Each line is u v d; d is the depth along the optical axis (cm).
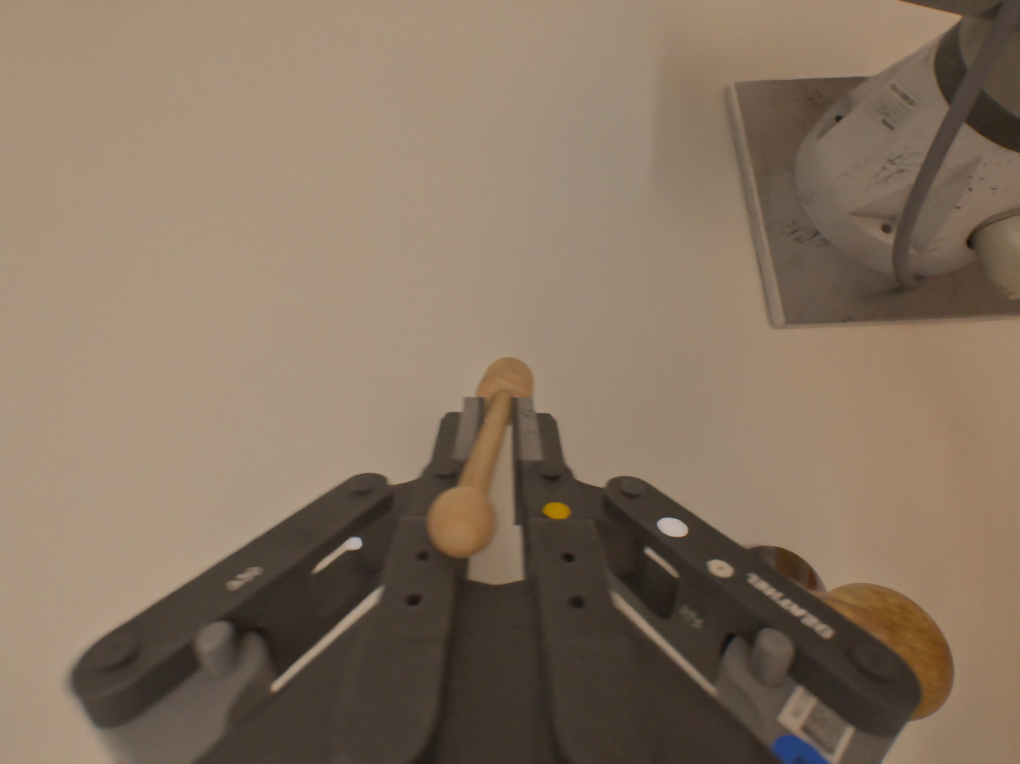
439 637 6.8
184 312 29.2
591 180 31.6
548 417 14.6
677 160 32.0
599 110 33.1
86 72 34.2
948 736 23.1
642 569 11.0
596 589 7.6
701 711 6.5
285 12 35.7
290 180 31.7
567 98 33.4
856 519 25.8
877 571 25.1
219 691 7.3
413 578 7.7
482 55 34.5
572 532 8.7
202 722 6.9
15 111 33.3
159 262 30.1
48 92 33.8
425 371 28.1
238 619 7.9
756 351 28.4
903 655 15.6
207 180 31.7
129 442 27.1
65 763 23.0
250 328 28.9
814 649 7.2
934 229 25.2
